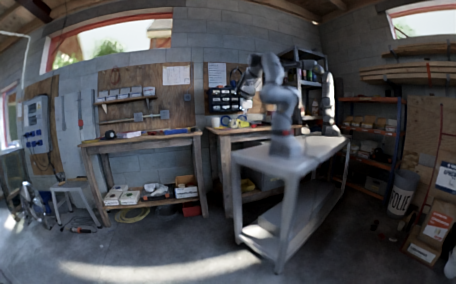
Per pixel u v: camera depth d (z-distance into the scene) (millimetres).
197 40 1617
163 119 1626
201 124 1802
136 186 1623
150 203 1269
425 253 349
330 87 1304
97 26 1247
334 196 1393
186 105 1692
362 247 799
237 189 990
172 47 1536
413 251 460
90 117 1240
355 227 1043
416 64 725
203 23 1597
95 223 1098
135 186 1618
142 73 1457
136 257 848
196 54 1646
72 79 1129
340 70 2047
